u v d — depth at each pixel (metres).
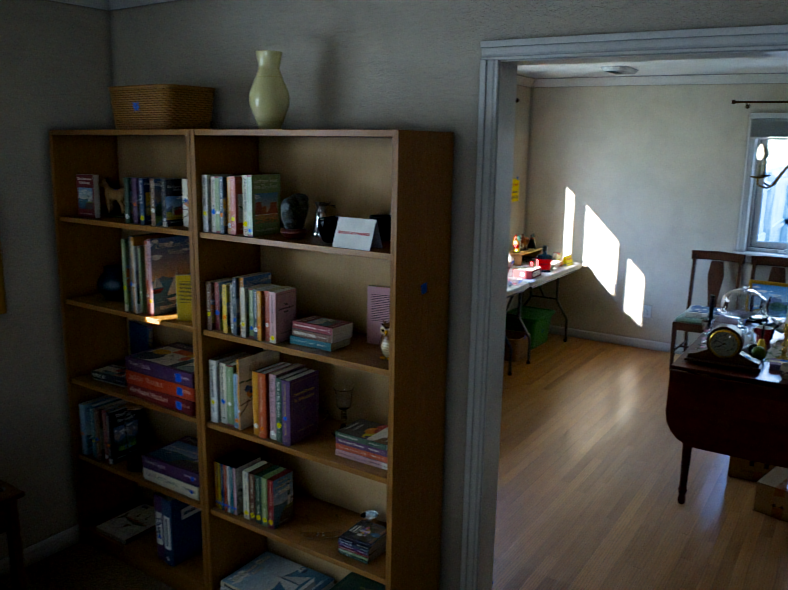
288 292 2.470
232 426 2.640
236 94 2.786
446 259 2.347
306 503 2.813
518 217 7.027
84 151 3.059
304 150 2.617
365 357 2.310
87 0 3.001
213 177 2.502
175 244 2.839
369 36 2.420
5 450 2.963
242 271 2.745
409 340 2.214
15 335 2.943
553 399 5.321
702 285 6.350
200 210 2.536
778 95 5.791
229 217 2.490
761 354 3.688
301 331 2.432
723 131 6.061
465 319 2.389
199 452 2.718
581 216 6.853
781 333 4.202
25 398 3.013
